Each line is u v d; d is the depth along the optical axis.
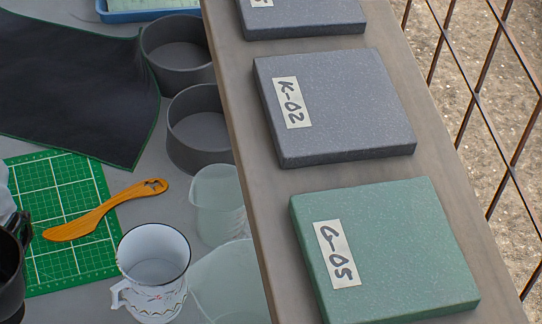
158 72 1.193
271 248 0.539
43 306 0.977
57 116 1.176
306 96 0.613
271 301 0.521
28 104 1.183
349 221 0.542
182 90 1.209
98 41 1.285
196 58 1.277
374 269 0.519
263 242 0.542
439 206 0.557
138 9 1.330
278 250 0.538
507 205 2.262
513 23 2.793
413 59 0.673
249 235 1.076
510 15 2.820
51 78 1.222
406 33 2.698
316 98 0.613
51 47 1.265
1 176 1.054
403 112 0.612
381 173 0.590
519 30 2.771
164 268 1.001
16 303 0.897
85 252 1.030
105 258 1.028
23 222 0.930
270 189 0.571
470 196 0.584
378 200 0.556
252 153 0.590
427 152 0.607
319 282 0.509
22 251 0.889
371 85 0.628
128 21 1.314
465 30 2.740
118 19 1.306
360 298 0.504
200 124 1.189
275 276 0.525
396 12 2.764
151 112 1.194
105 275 1.012
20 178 1.095
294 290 0.520
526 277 2.108
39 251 1.024
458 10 2.807
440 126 0.626
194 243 1.059
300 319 0.506
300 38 0.676
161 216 1.082
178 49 1.287
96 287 1.002
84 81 1.226
